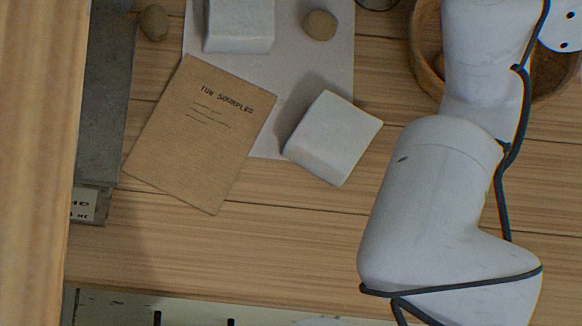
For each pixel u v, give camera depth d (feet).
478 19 3.340
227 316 5.678
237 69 5.517
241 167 5.358
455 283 2.991
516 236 5.268
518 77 3.513
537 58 5.520
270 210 5.300
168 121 5.415
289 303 5.163
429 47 5.543
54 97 1.317
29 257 1.256
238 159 5.356
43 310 1.237
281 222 5.282
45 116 1.309
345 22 5.601
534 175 5.362
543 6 3.332
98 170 4.756
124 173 5.353
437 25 5.581
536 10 3.336
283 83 5.495
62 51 1.335
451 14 3.386
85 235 5.256
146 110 5.454
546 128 5.439
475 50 3.414
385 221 3.079
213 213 5.279
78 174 4.750
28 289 1.244
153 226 5.272
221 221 5.282
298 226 5.277
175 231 5.265
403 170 3.157
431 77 5.215
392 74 5.523
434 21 5.588
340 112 5.266
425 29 5.572
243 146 5.376
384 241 3.044
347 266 5.217
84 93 4.866
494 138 3.403
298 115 5.443
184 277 5.196
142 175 5.335
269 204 5.313
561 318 5.147
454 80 3.580
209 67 5.504
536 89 5.422
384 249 3.038
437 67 5.404
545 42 3.452
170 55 5.548
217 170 5.341
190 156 5.360
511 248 3.035
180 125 5.408
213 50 5.499
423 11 5.466
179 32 5.587
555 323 5.139
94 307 5.778
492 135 3.516
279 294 5.174
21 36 1.341
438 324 2.999
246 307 5.512
